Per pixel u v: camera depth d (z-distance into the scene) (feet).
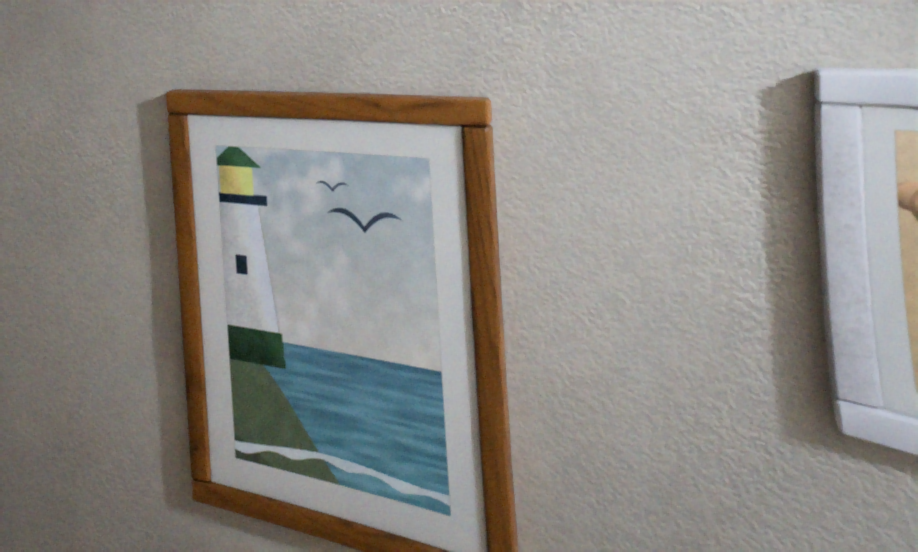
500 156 2.367
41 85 3.105
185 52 2.806
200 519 2.999
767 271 2.114
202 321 2.843
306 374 2.684
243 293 2.756
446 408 2.483
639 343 2.266
